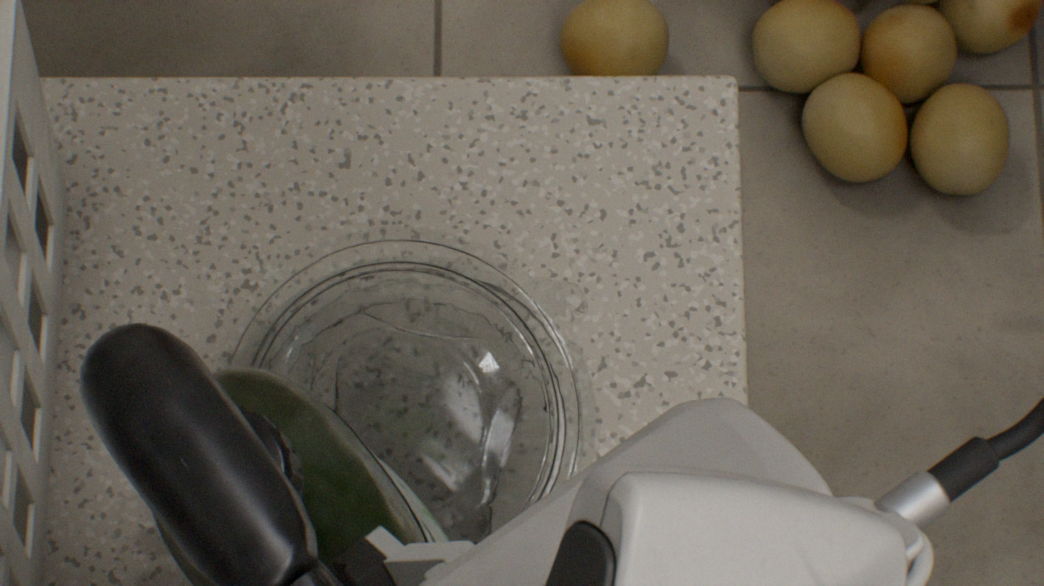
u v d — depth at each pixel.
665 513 0.455
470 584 0.569
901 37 1.905
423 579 0.605
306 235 0.949
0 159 0.774
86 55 1.991
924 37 1.905
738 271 0.943
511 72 1.984
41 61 1.989
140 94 0.969
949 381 1.892
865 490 1.862
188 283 0.942
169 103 0.968
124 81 0.972
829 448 1.874
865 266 1.925
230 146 0.962
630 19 1.922
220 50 1.992
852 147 1.898
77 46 1.993
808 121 1.914
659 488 0.457
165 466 0.554
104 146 0.962
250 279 0.942
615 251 0.946
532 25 1.999
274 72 1.985
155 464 0.555
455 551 0.597
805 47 1.919
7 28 0.789
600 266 0.944
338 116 0.966
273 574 0.548
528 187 0.955
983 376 1.893
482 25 1.999
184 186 0.956
